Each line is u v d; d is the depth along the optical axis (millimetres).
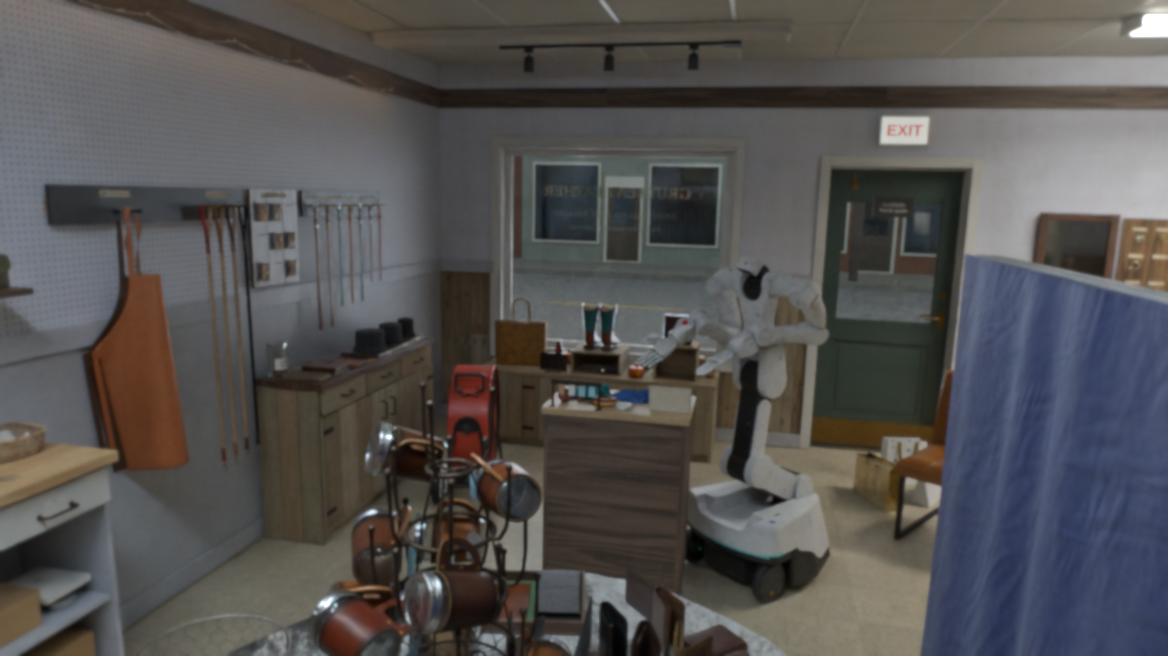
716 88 5226
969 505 1155
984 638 1035
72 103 2678
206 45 3307
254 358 3767
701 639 1546
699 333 3314
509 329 5505
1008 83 4845
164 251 3147
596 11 3940
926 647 1347
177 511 3309
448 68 5643
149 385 2906
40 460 2324
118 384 2913
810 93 5098
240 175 3581
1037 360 928
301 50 3951
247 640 2994
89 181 2796
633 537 3193
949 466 1298
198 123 3291
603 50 4975
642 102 5351
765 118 5208
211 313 3340
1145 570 639
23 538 2149
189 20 3170
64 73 2639
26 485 2126
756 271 3283
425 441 1223
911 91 4959
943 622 1235
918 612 3322
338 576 3518
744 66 5183
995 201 4975
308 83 4076
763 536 3308
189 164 3254
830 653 3004
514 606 1675
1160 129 4698
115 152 2873
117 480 2977
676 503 3126
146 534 3141
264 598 3309
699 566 3703
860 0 3589
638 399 3304
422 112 5449
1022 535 956
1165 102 4650
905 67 4963
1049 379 901
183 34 3131
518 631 1587
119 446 2957
